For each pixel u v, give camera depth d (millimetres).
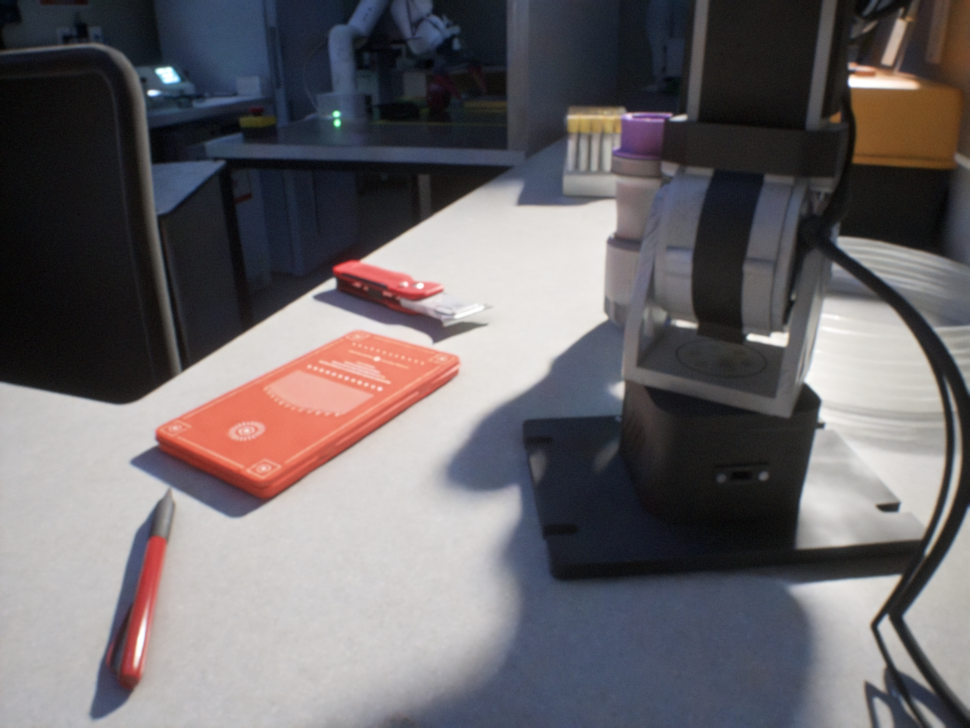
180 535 341
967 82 774
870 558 318
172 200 1010
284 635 283
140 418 447
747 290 295
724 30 289
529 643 278
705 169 302
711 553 311
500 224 883
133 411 456
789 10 274
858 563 315
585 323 583
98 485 379
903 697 243
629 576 312
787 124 289
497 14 4912
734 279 295
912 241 759
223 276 1332
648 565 310
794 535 320
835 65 274
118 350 621
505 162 1575
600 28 2216
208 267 1222
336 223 3672
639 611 293
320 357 500
